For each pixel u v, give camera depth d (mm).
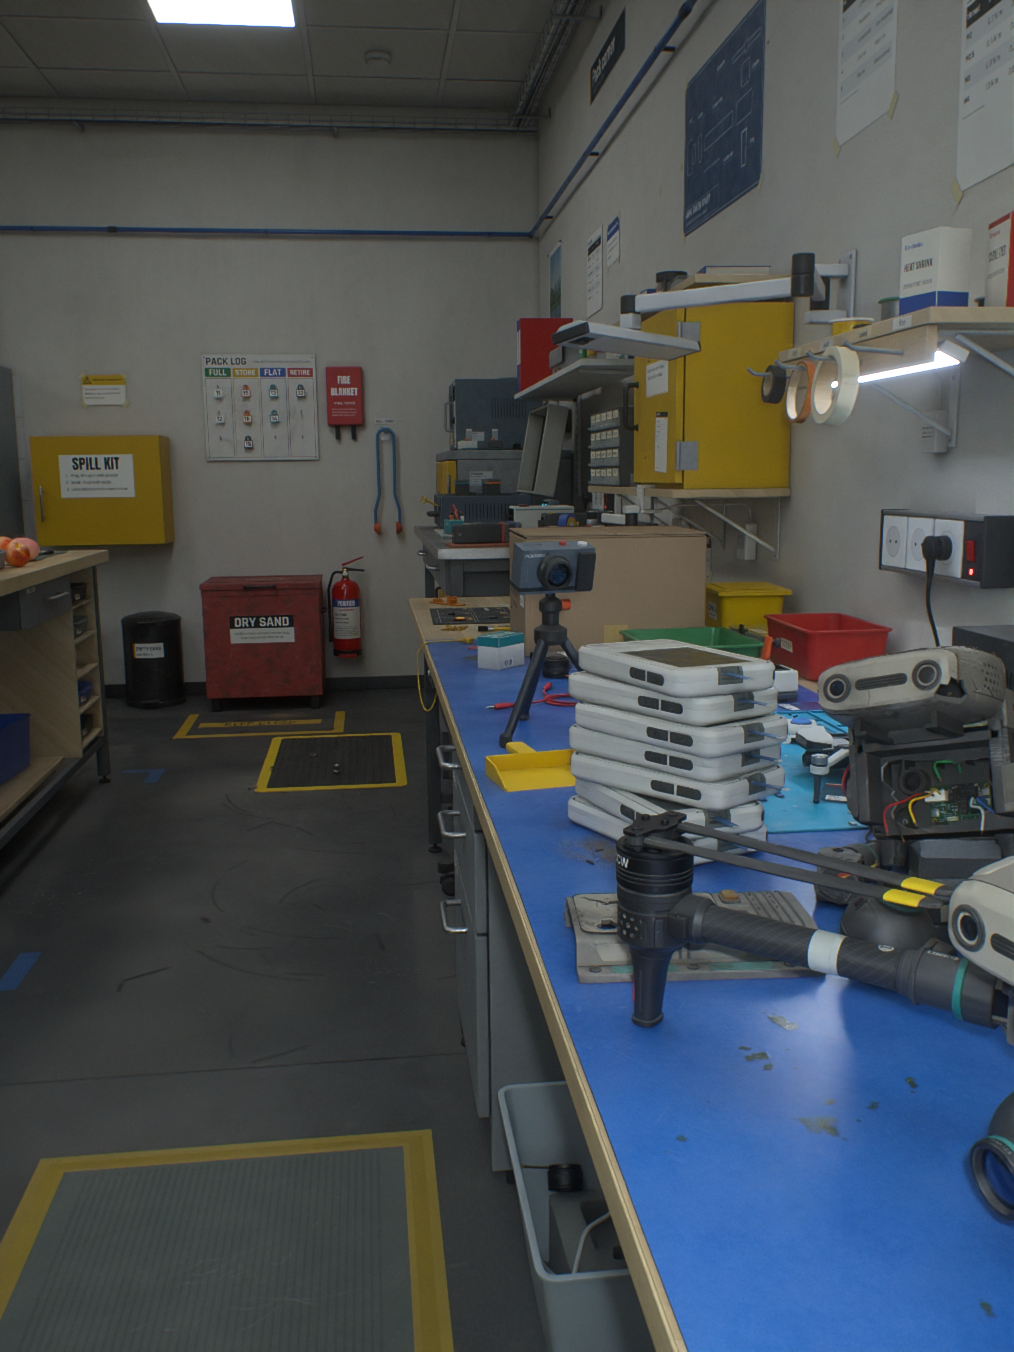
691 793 1052
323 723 5339
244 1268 1662
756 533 2731
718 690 1037
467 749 1522
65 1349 1511
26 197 5587
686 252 3250
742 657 1096
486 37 4831
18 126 5532
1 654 3881
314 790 4201
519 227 5879
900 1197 575
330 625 5983
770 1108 656
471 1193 1835
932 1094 669
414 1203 1807
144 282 5712
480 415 5386
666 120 3416
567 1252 1498
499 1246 1708
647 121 3637
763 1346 478
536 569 1536
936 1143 620
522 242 5892
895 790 936
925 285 1457
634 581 2278
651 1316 518
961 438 1785
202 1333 1537
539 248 5883
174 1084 2175
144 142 5608
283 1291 1614
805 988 808
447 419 5993
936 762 867
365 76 5286
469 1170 1896
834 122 2221
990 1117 644
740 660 1082
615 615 2286
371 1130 2015
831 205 2247
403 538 6067
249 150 5670
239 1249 1703
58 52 4948
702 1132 633
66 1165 1919
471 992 1882
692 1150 616
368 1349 1506
